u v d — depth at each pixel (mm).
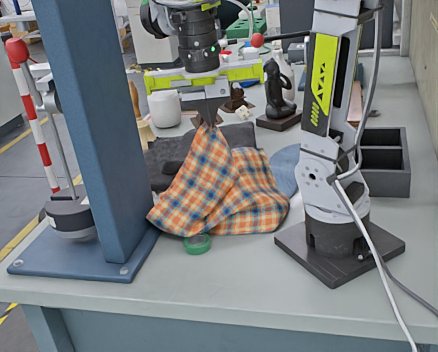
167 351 853
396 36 1590
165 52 4787
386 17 1639
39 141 2336
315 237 713
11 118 3780
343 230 685
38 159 3238
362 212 682
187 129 1251
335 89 670
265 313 656
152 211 806
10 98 3765
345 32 564
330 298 660
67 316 873
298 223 797
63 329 879
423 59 1194
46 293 746
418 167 942
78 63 624
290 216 846
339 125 685
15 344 1767
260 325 669
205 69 741
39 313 823
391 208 831
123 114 744
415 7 1396
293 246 745
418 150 1003
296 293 676
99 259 780
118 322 847
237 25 2137
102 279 745
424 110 1159
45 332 845
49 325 839
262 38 1380
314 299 662
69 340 898
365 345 735
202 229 799
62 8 589
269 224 811
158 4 708
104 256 786
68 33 602
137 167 794
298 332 706
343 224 681
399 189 849
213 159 808
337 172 677
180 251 794
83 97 636
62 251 812
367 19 578
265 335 776
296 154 1007
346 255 706
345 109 668
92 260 780
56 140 764
